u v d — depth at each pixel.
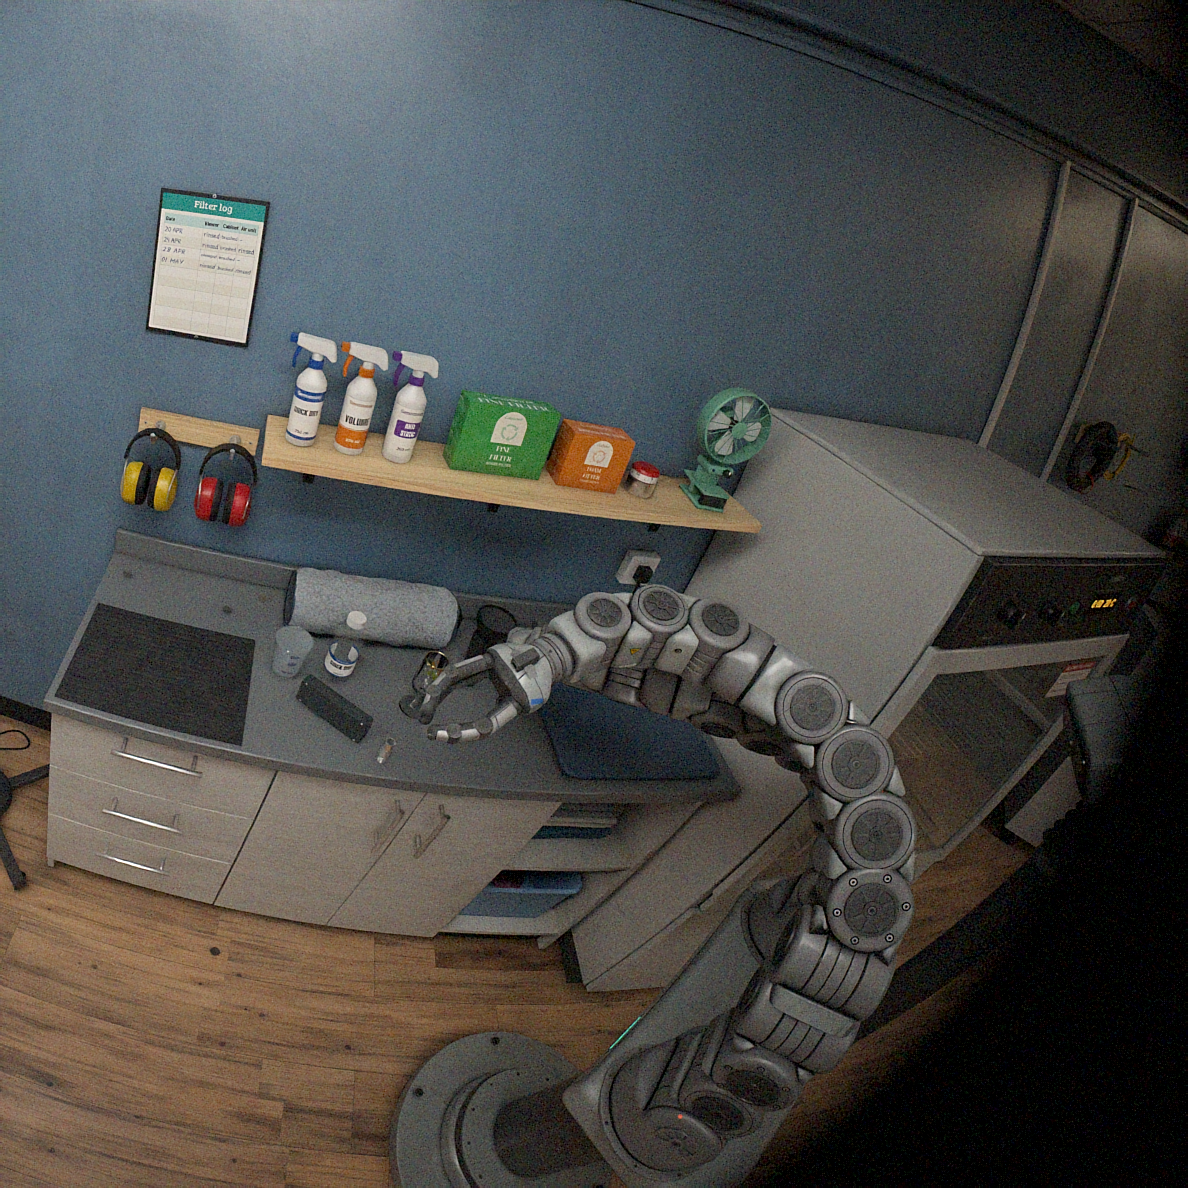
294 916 1.060
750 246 0.900
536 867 0.879
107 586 1.313
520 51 0.962
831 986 0.173
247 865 1.034
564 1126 0.389
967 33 0.604
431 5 0.987
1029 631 0.345
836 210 0.817
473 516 1.194
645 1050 0.314
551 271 1.039
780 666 0.393
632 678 0.606
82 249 1.286
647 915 0.735
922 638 0.446
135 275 1.269
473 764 0.847
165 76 1.153
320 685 0.990
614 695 0.612
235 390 1.272
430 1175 0.466
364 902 0.990
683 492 0.974
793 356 0.908
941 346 0.766
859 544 0.628
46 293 1.333
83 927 1.100
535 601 1.192
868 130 0.755
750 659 0.420
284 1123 0.636
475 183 1.044
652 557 1.068
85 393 1.368
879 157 0.756
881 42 0.680
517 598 1.208
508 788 0.787
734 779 0.688
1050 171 0.565
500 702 0.583
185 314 1.252
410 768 0.854
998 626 0.370
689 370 0.991
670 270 0.965
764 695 0.391
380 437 1.189
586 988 0.804
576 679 0.538
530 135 0.994
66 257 1.300
